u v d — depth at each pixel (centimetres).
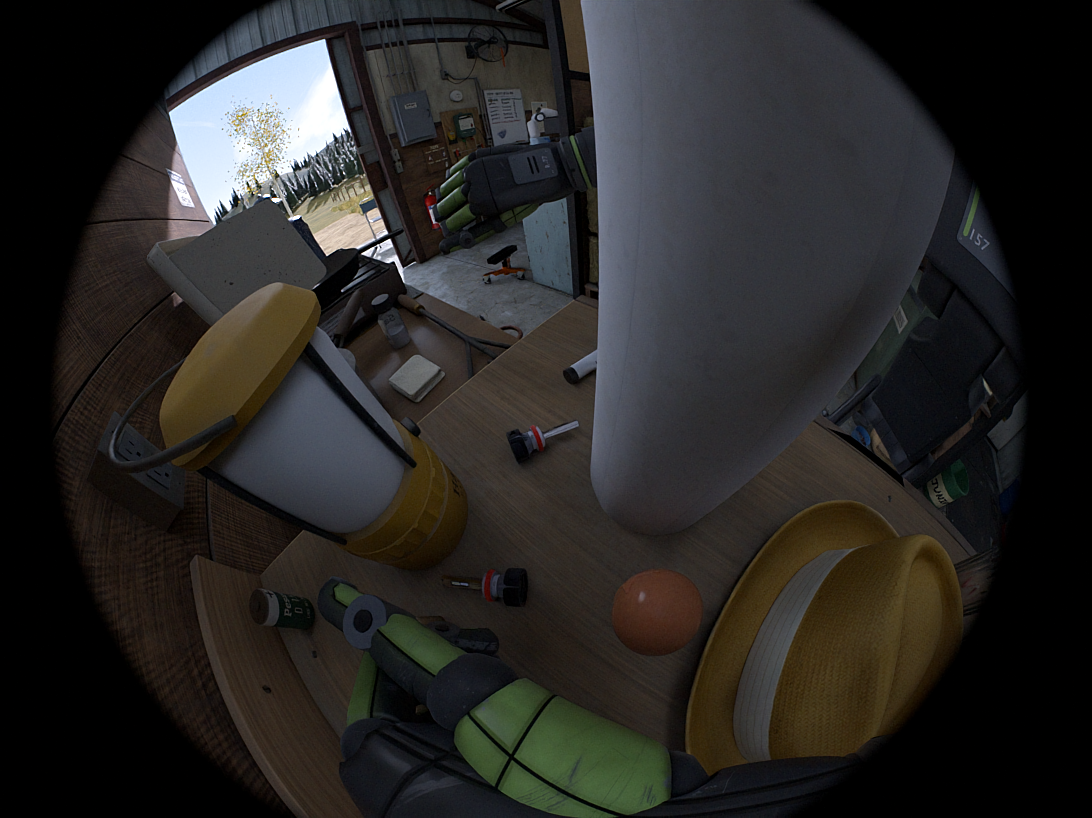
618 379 10.9
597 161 6.8
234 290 29.7
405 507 15.0
